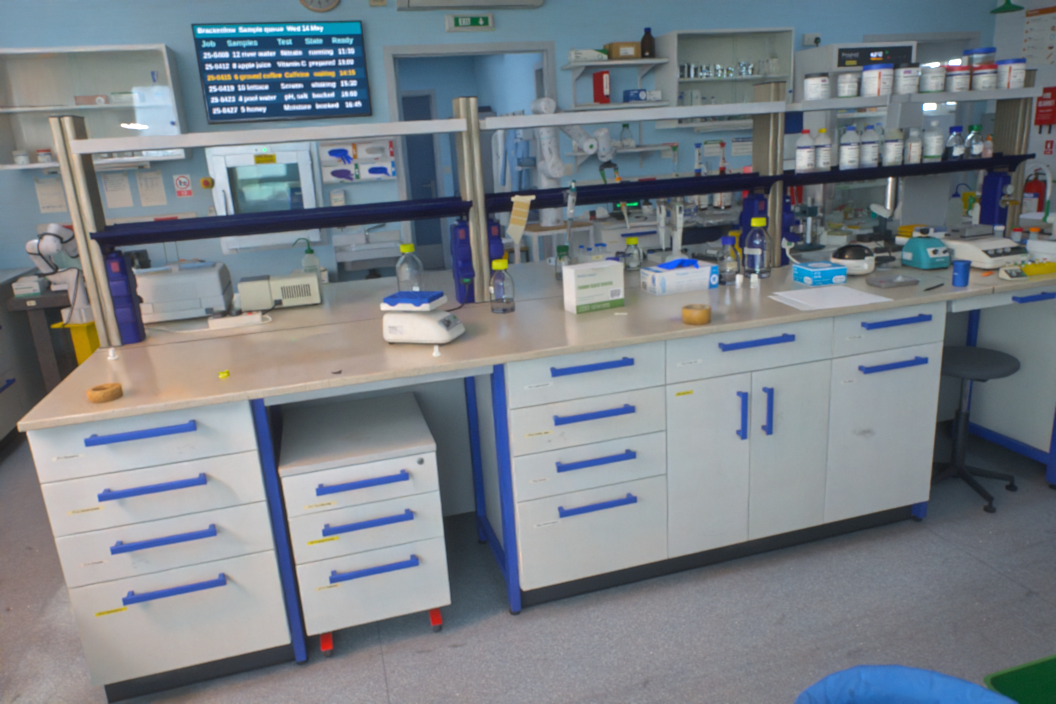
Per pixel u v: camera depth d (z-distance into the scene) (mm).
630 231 5004
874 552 2610
